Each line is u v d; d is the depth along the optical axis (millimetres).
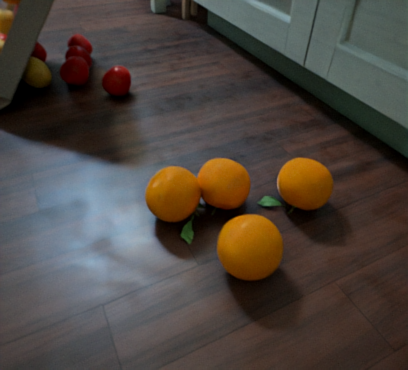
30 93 806
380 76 578
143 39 1078
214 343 383
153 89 830
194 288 434
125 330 393
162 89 831
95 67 919
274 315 409
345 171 611
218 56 987
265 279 445
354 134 699
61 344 380
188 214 484
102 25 1170
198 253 474
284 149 657
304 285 439
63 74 805
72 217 520
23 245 480
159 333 391
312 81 810
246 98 804
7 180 580
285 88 845
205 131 699
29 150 642
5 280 438
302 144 670
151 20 1218
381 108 594
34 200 545
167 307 414
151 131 696
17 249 474
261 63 954
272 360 371
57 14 1252
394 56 552
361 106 704
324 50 672
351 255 475
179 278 444
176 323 400
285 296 428
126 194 559
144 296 425
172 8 1329
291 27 737
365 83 609
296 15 713
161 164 617
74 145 656
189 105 776
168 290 431
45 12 636
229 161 502
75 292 427
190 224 501
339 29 626
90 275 446
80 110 752
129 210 532
